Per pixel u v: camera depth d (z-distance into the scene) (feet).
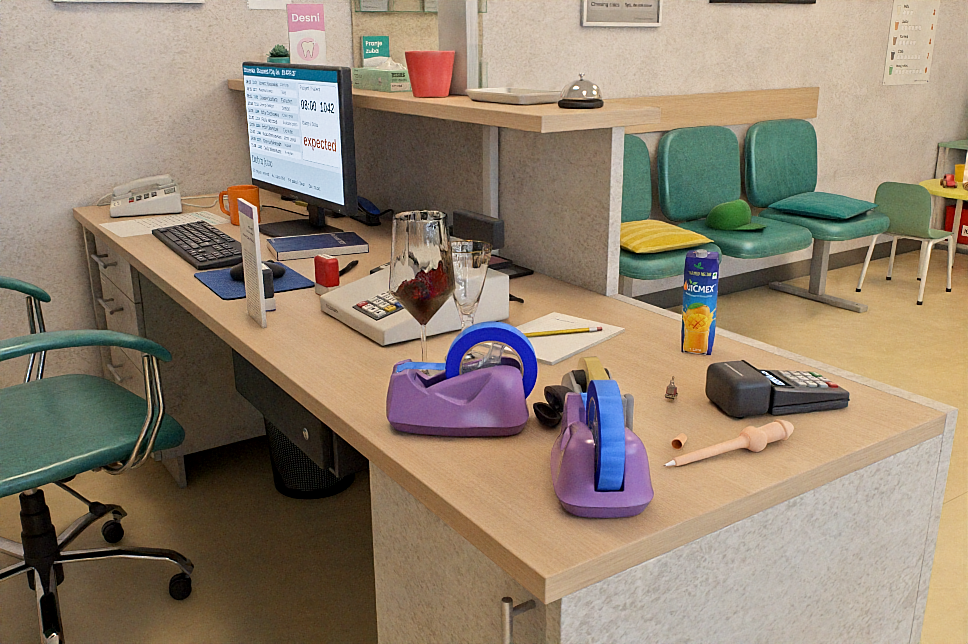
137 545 7.486
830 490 3.544
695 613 3.241
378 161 7.962
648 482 3.091
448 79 6.402
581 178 5.691
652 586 3.061
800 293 14.291
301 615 6.574
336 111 6.566
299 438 4.529
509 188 6.365
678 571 3.122
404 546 3.938
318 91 6.732
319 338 4.927
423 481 3.353
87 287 9.006
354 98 6.902
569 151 5.743
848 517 3.672
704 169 12.987
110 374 9.201
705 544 3.171
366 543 7.494
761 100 13.761
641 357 4.609
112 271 8.319
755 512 3.293
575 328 5.003
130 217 8.205
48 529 6.443
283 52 9.081
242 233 5.184
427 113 6.039
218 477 8.624
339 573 7.081
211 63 9.136
